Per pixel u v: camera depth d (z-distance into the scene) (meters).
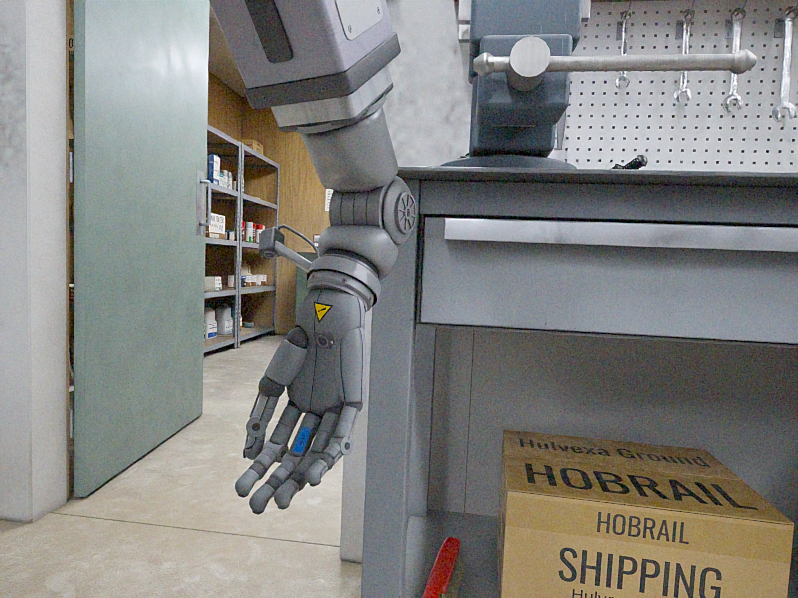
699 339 0.566
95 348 1.624
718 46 1.114
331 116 0.380
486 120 0.482
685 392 1.188
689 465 0.918
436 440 1.275
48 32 1.429
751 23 1.103
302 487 0.374
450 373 1.260
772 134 1.111
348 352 0.402
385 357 0.595
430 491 1.285
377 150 0.414
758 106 1.111
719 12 1.110
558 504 0.774
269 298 5.391
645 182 0.546
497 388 1.246
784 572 0.720
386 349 0.595
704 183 0.537
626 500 0.764
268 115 5.270
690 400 1.187
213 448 2.091
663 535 0.748
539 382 1.232
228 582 1.229
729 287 0.546
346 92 0.351
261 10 0.334
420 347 1.165
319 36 0.333
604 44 1.145
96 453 1.654
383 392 0.598
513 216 0.577
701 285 0.549
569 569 0.777
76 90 1.518
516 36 0.439
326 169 0.423
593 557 0.769
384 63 0.386
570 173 0.517
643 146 1.148
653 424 1.202
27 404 1.426
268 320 5.408
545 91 0.438
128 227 1.782
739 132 1.119
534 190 0.571
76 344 1.570
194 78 2.255
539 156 0.549
